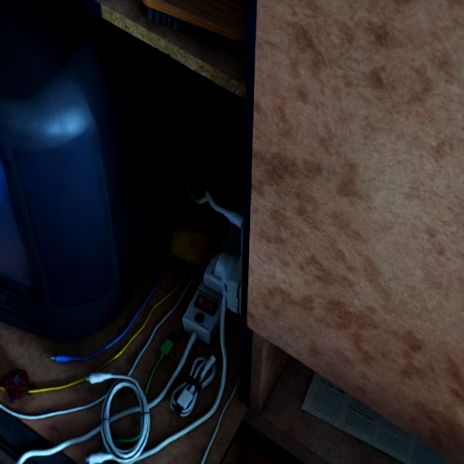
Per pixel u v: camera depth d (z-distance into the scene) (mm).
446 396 1020
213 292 1463
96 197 1230
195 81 1644
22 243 1282
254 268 1087
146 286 1507
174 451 1372
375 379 1087
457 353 955
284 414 1401
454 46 700
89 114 1133
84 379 1424
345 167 869
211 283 1450
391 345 1020
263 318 1153
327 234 956
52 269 1307
